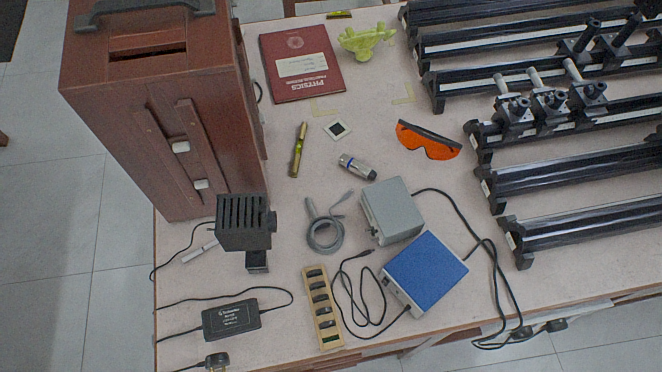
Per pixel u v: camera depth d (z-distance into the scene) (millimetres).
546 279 823
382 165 948
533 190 872
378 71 1084
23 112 2126
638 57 1021
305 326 780
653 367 1559
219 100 579
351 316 788
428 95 1046
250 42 1134
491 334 865
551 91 902
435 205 900
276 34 1132
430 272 766
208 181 738
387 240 819
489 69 977
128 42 545
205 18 567
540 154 963
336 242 842
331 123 1000
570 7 1203
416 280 759
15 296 1682
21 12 2479
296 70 1069
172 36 551
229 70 534
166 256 844
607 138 984
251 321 753
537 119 908
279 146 972
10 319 1639
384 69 1088
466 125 975
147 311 1654
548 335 1613
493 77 924
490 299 804
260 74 1079
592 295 808
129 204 1879
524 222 814
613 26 1091
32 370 1551
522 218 886
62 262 1750
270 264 837
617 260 842
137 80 518
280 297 805
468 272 829
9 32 2398
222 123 623
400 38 1142
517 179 856
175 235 866
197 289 812
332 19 1178
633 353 1583
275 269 832
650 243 859
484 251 850
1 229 1820
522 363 1565
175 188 756
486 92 1051
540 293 810
